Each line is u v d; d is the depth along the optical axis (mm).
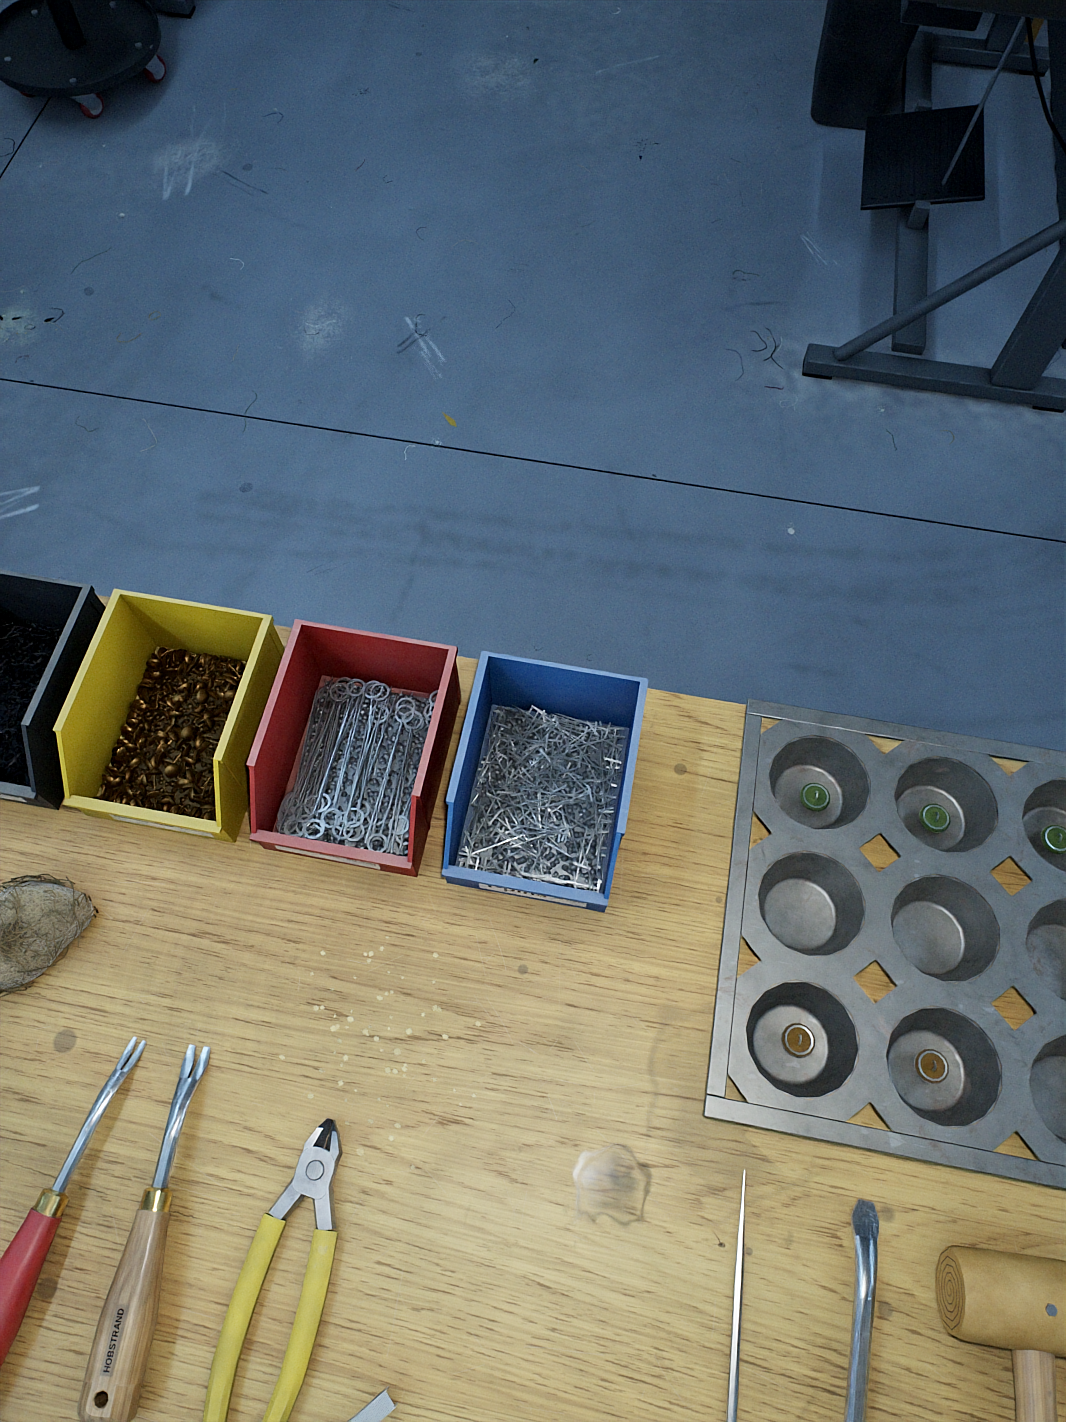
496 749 665
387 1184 569
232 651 700
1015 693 1669
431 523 1813
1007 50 1716
